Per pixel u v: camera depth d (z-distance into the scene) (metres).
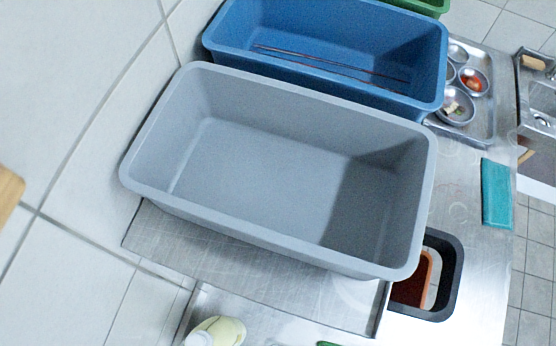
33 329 0.228
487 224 0.788
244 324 0.688
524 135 0.958
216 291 0.715
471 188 0.831
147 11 0.258
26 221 0.200
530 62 0.994
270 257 0.332
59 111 0.204
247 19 0.418
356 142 0.344
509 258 0.753
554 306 1.491
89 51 0.213
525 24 0.946
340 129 0.335
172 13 0.295
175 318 0.595
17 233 0.194
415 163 0.317
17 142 0.177
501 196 0.819
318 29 0.432
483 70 1.008
